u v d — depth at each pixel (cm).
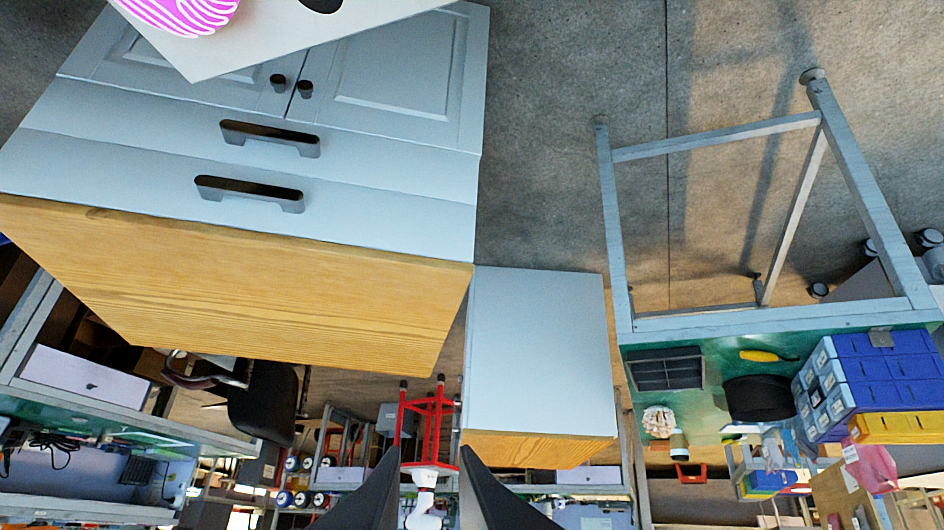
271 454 663.8
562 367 210.5
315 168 87.8
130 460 270.3
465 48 114.2
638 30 127.5
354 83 100.2
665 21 125.7
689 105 147.5
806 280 232.0
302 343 117.2
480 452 228.0
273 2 37.0
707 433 185.7
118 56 91.4
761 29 125.8
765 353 112.5
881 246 107.7
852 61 132.7
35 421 203.7
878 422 96.8
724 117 150.7
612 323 283.9
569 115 153.1
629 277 237.6
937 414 94.0
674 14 123.4
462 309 277.2
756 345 111.2
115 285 94.8
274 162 86.6
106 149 80.9
